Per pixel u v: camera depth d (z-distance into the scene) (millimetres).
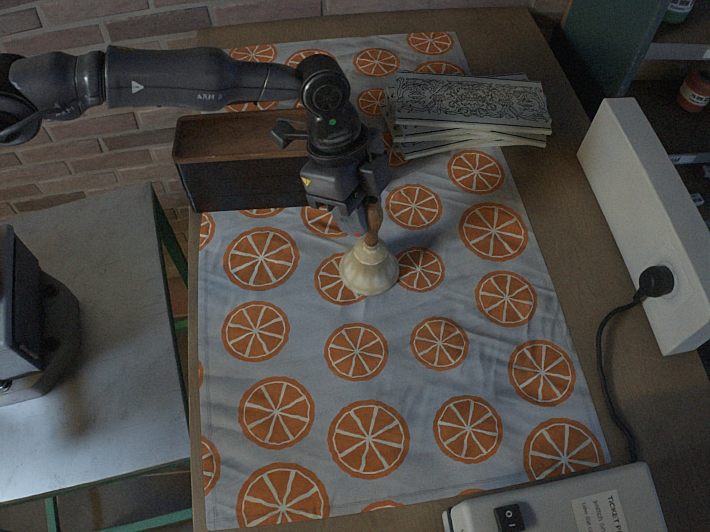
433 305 729
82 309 889
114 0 944
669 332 672
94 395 814
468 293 739
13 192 1341
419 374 680
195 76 467
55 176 1321
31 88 429
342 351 694
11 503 743
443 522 580
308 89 503
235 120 738
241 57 983
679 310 647
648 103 1249
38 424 786
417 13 1062
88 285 913
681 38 886
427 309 726
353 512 595
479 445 635
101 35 1005
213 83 475
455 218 802
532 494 491
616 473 499
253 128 731
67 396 811
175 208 1521
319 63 509
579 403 661
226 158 700
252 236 781
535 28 1049
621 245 769
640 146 713
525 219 803
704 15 934
